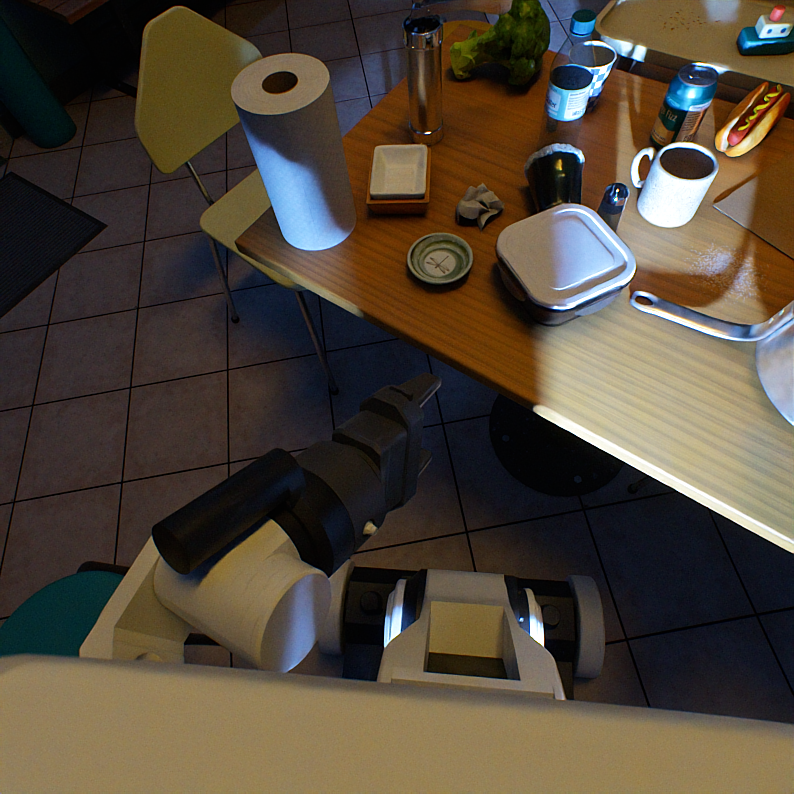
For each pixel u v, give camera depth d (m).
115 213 1.978
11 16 2.045
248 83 0.654
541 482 1.368
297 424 1.508
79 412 1.580
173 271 1.818
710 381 0.669
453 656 0.588
